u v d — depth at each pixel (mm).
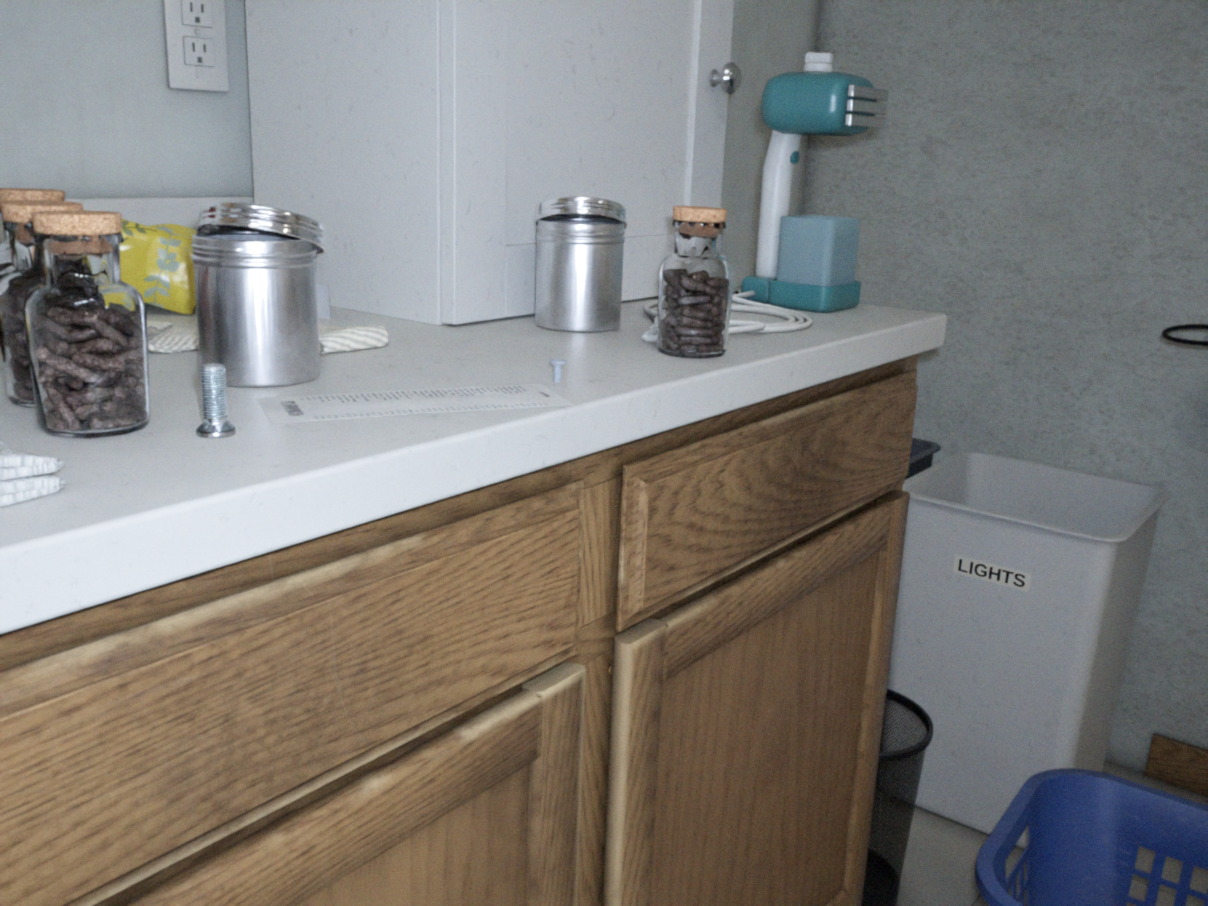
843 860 1389
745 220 2095
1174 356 1890
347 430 663
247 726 589
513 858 820
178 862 596
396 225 1052
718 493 941
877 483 1216
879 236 2172
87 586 491
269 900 625
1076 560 1653
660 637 911
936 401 2165
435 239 1024
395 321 1058
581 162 1145
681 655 945
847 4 2122
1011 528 1704
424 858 738
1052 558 1675
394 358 882
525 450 712
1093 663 1695
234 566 587
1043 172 1963
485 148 1021
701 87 1275
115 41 1090
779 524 1044
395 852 714
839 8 2133
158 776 550
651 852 971
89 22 1067
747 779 1117
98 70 1083
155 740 545
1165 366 1902
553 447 735
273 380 763
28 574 468
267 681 593
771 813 1181
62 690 504
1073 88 1907
